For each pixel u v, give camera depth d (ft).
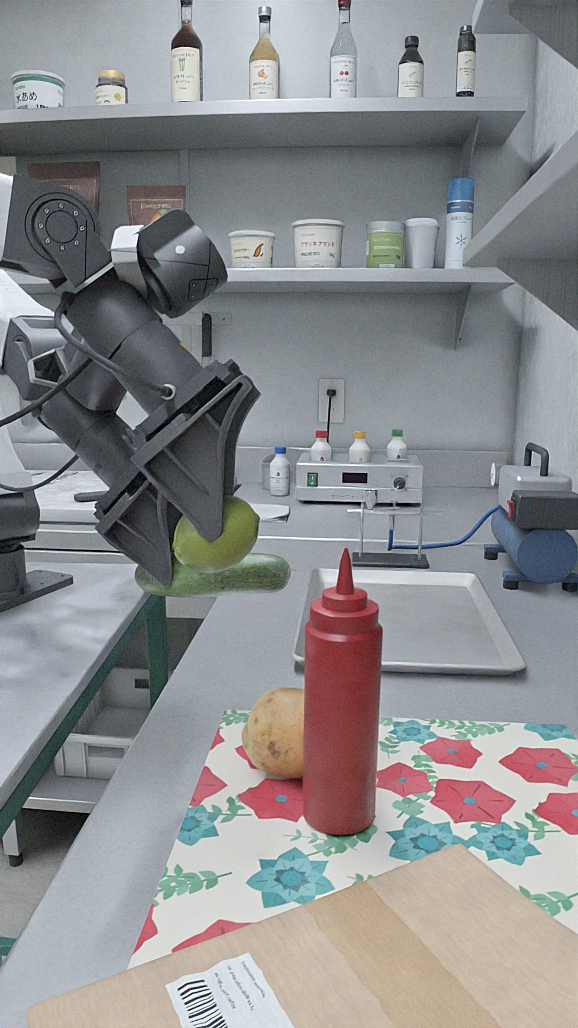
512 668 2.533
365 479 5.594
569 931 1.363
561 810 1.798
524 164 5.987
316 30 5.902
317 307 6.396
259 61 5.437
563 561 3.490
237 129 5.621
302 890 1.520
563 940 1.344
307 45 5.934
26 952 1.343
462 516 5.303
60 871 1.570
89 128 5.578
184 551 1.818
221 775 1.952
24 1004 1.227
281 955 1.329
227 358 6.564
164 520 2.214
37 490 5.599
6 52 6.148
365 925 1.404
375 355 6.442
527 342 6.033
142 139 5.878
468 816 1.777
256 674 2.601
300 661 2.603
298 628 2.891
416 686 2.513
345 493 5.634
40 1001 1.235
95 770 5.631
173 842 1.678
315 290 6.173
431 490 6.367
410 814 1.786
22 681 2.219
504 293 6.229
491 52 5.820
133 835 1.700
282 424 6.650
